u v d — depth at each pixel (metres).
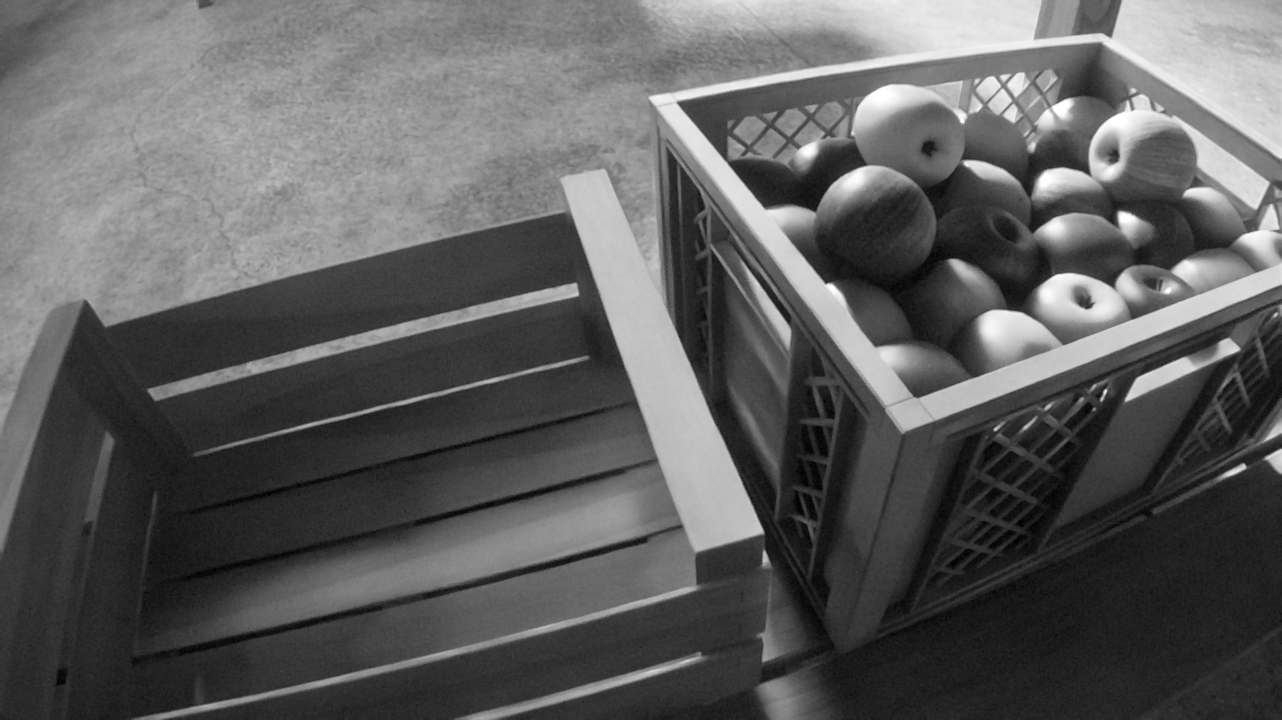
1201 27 1.635
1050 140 0.539
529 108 1.249
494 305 0.906
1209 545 0.503
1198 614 0.466
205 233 1.030
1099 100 0.577
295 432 0.569
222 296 0.470
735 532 0.319
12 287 0.960
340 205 1.064
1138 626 0.464
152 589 0.467
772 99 0.509
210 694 0.419
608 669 0.357
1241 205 0.509
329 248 0.992
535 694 0.353
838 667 0.454
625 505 0.527
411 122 1.231
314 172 1.133
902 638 0.466
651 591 0.482
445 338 0.563
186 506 0.517
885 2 1.602
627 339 0.397
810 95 0.518
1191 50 1.519
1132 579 0.488
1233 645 0.449
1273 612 0.463
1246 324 0.395
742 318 0.476
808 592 0.475
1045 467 0.408
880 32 1.477
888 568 0.388
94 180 1.167
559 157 1.135
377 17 1.604
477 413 0.583
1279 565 0.488
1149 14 1.664
